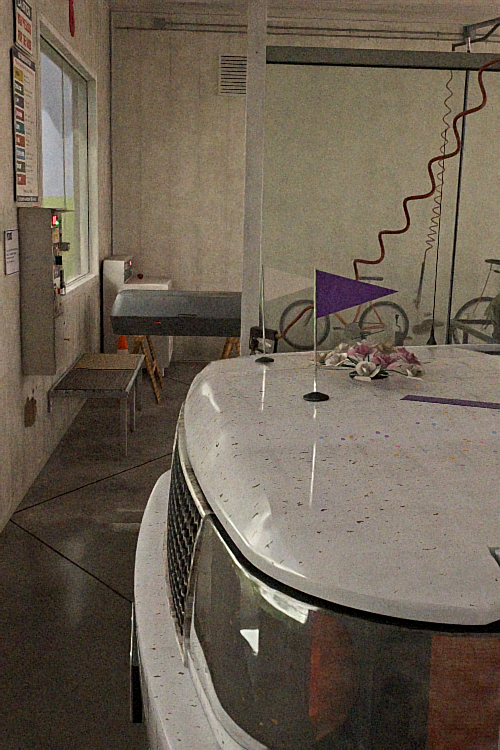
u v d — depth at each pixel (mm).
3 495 4465
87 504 4839
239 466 1596
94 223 7933
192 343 9418
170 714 1502
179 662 1673
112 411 7019
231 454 1669
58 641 3322
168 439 6224
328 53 4212
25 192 4805
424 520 1349
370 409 1860
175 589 1829
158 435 6325
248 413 1843
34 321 4805
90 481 5240
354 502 1417
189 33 8799
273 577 1302
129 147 8987
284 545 1312
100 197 8163
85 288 7248
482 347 3024
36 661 3173
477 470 1543
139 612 1876
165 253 9216
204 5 8373
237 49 8853
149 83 8874
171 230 9172
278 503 1416
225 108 8958
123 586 3814
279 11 8542
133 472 5438
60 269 5021
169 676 1623
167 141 8995
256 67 4202
